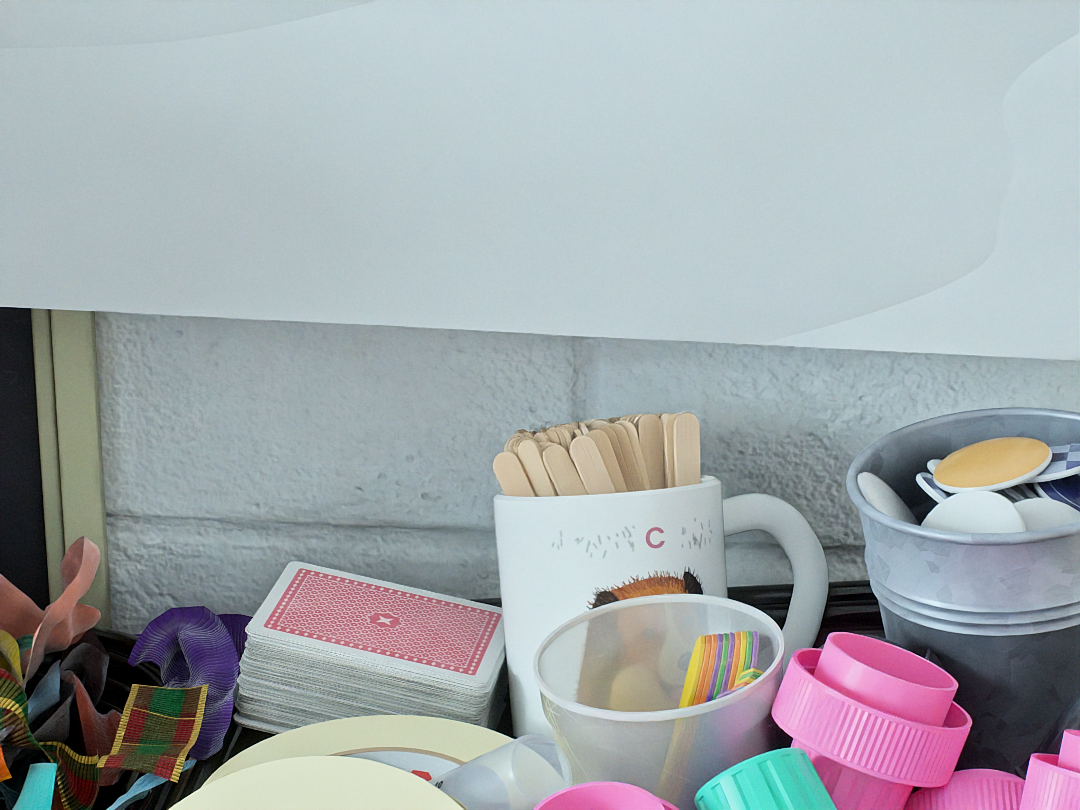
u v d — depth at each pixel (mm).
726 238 981
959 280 980
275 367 1079
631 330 995
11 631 1047
